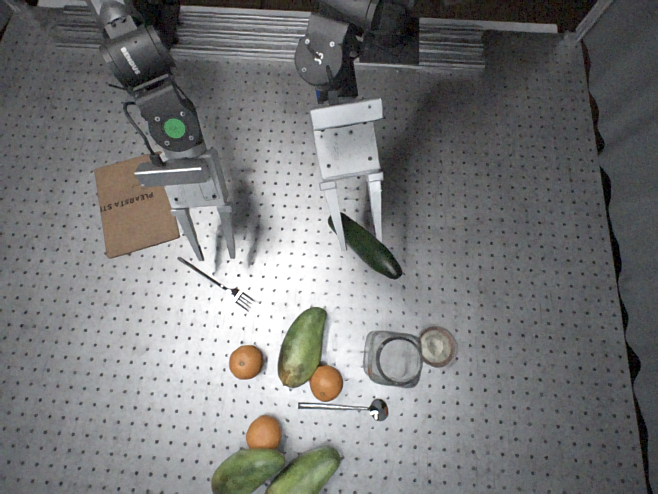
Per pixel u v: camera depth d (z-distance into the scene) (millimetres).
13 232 707
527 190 724
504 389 621
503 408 612
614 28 739
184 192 537
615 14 736
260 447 553
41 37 840
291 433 604
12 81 807
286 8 1973
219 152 753
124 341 648
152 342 647
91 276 681
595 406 612
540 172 734
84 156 753
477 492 578
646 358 618
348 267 682
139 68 425
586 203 718
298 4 1981
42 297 671
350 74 459
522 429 603
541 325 650
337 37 386
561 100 787
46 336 651
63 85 803
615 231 693
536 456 592
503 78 799
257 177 736
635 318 637
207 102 787
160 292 672
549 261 683
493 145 753
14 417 614
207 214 714
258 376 629
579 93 787
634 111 673
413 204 717
